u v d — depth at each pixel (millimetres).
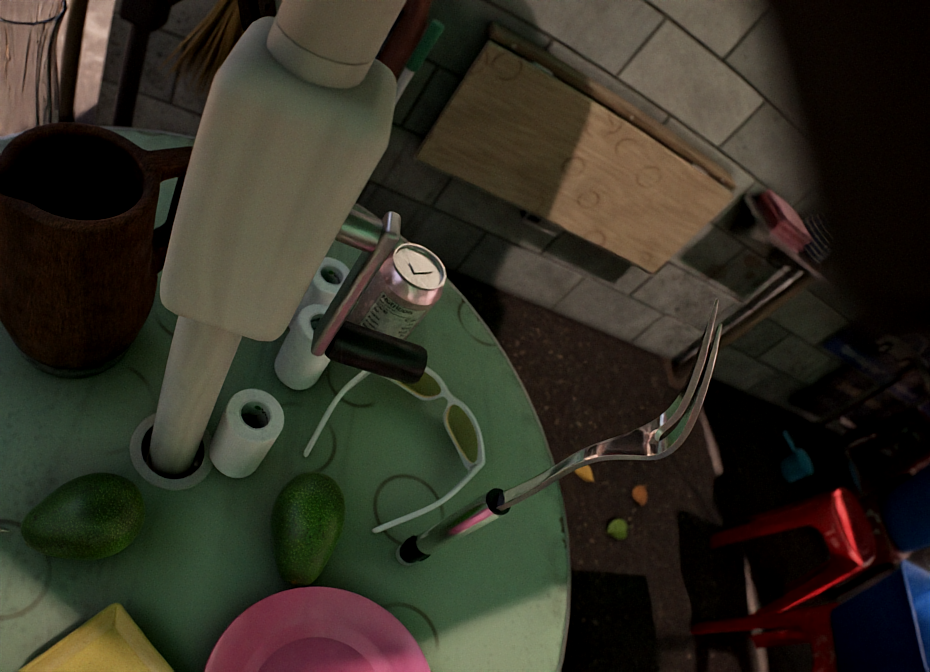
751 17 1213
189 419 353
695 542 1811
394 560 473
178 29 1227
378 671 404
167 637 347
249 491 442
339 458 503
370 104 189
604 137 1411
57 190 365
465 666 447
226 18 1157
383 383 575
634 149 1438
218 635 366
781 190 1644
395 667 407
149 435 437
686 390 284
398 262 517
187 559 386
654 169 1487
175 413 348
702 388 255
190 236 217
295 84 176
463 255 1879
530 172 1494
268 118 177
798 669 1720
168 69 1311
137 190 367
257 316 256
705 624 1561
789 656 1734
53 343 350
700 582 1715
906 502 1720
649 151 1443
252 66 170
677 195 1555
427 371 561
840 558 1494
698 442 2144
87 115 1482
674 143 1449
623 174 1501
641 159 1463
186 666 342
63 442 380
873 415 2803
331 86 182
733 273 1948
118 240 320
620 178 1511
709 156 1557
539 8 1232
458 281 1925
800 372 2464
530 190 1540
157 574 368
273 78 172
